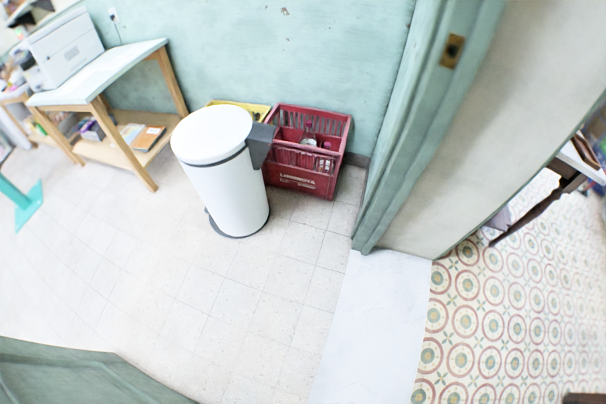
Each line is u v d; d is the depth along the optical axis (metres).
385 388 0.813
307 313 1.004
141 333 0.915
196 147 0.714
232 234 1.176
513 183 0.559
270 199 1.327
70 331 0.857
